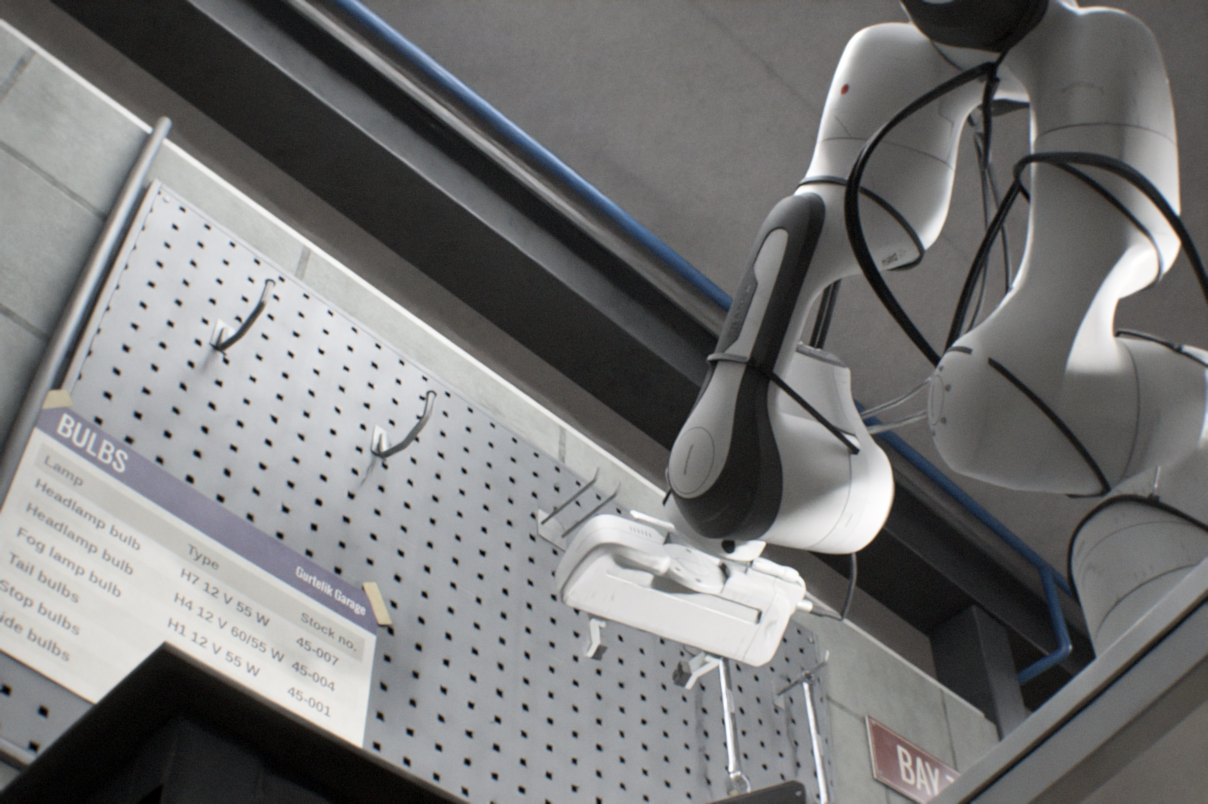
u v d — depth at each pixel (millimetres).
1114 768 577
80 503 1267
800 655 2098
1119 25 943
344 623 1442
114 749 691
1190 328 2553
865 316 2533
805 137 2295
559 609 1733
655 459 2751
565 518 1859
